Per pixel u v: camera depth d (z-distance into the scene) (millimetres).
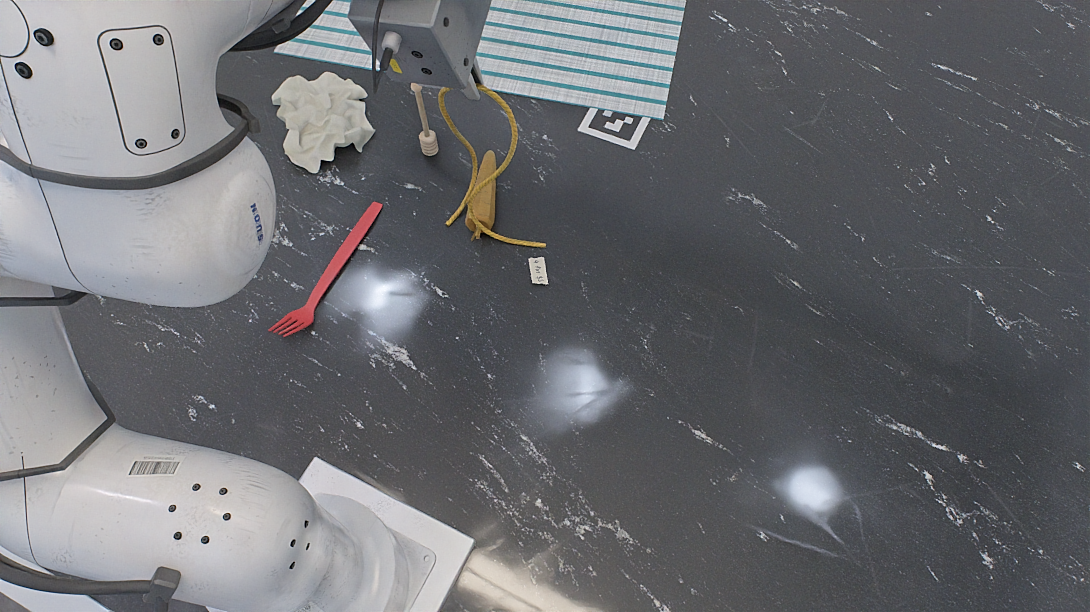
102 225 242
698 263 787
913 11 1014
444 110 672
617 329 743
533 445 677
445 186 836
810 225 817
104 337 727
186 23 222
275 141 866
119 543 355
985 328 752
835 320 753
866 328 749
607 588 614
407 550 614
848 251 799
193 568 353
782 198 836
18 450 351
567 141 875
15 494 354
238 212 267
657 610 605
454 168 850
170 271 255
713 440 683
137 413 686
